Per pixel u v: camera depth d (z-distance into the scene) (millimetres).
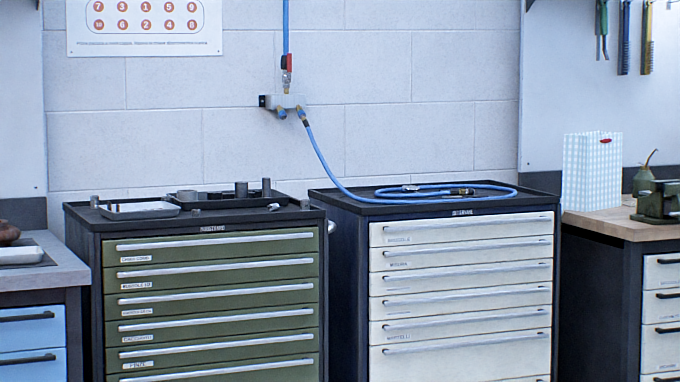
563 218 4143
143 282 3423
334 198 3853
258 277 3552
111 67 3878
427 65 4298
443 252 3736
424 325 3740
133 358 3438
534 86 4365
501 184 4244
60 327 3157
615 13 4457
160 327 3423
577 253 4184
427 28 4281
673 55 4576
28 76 3694
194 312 3491
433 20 4286
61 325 3158
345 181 4232
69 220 3694
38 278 3101
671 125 4611
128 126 3921
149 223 3415
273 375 3606
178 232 3465
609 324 4031
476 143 4409
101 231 3368
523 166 4388
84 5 3819
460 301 3817
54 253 3367
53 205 3861
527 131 4377
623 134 4534
